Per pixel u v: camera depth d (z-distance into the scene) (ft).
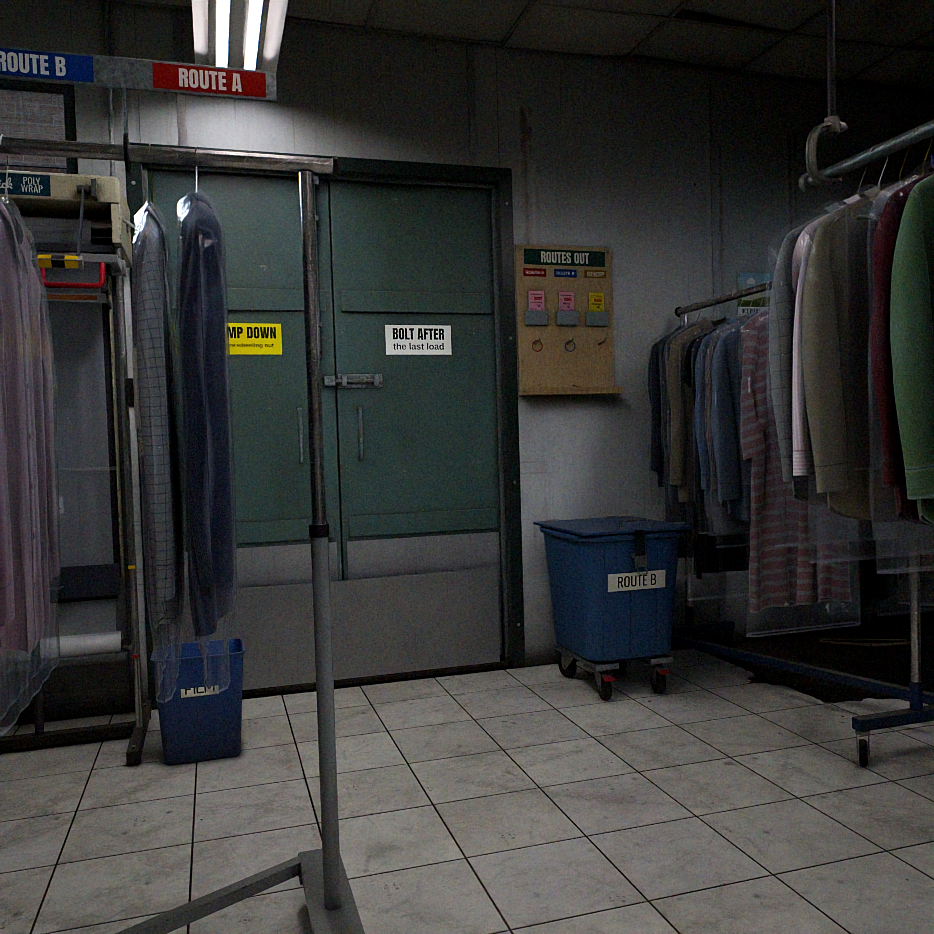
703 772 8.537
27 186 9.217
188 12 11.049
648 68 13.007
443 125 12.086
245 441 11.647
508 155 12.383
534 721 10.226
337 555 12.058
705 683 11.567
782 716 10.135
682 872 6.603
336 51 11.619
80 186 9.277
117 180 9.491
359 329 12.067
